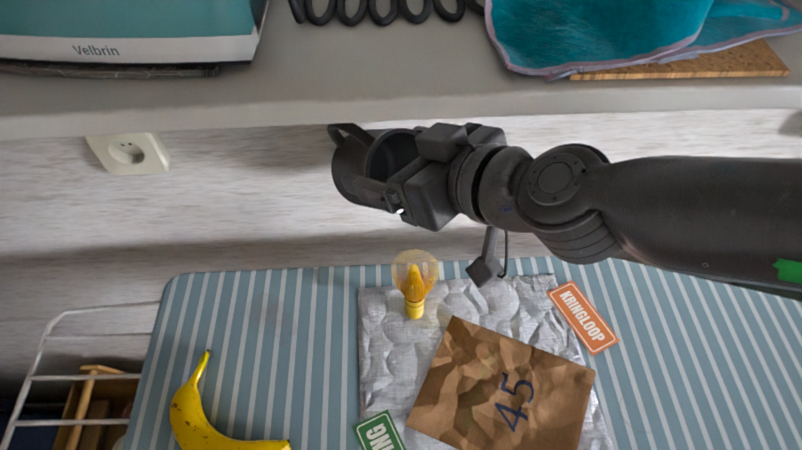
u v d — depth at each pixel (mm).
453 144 417
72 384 1248
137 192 660
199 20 278
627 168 304
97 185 645
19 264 787
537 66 301
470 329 627
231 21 279
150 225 720
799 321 628
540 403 570
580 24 321
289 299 659
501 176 362
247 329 633
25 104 294
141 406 573
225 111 293
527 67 299
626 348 611
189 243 762
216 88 299
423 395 578
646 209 287
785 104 308
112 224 714
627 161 309
